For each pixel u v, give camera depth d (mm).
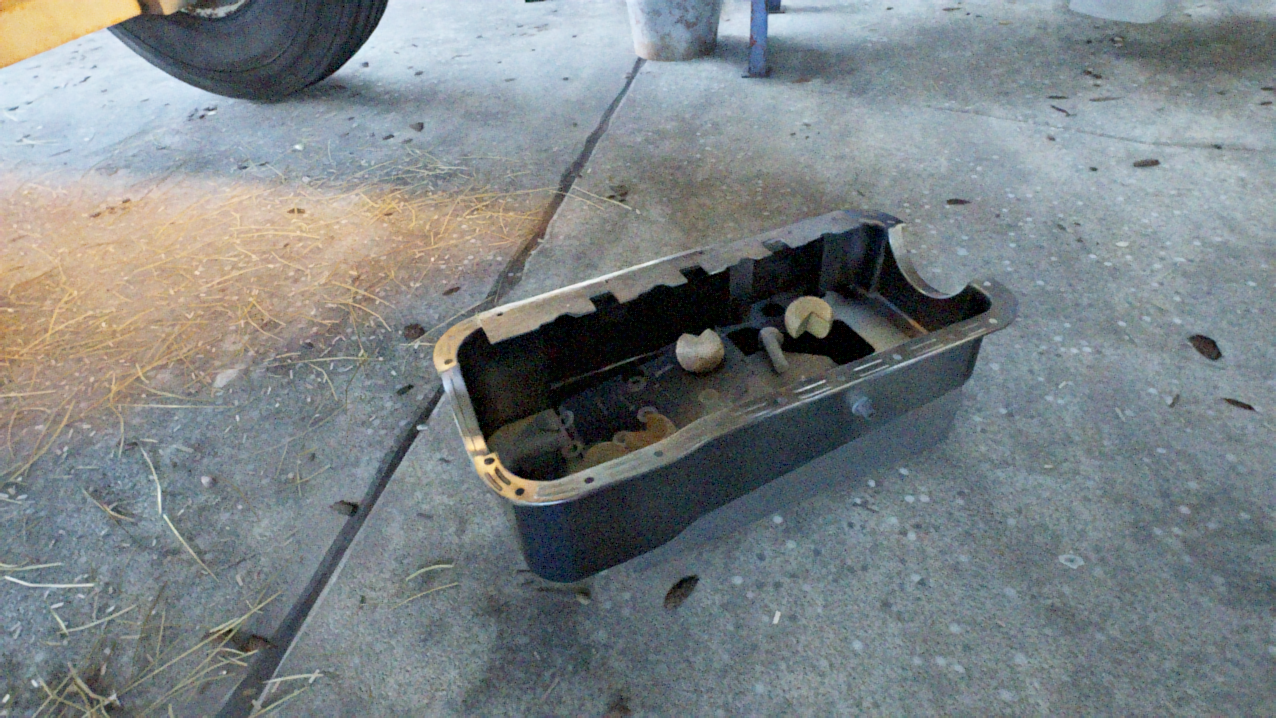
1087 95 1625
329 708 683
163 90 2063
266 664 726
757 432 716
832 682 670
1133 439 867
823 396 686
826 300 958
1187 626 691
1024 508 802
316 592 785
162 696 704
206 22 1796
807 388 691
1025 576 740
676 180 1451
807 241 884
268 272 1284
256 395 1032
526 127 1704
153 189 1572
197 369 1086
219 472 919
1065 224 1232
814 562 767
